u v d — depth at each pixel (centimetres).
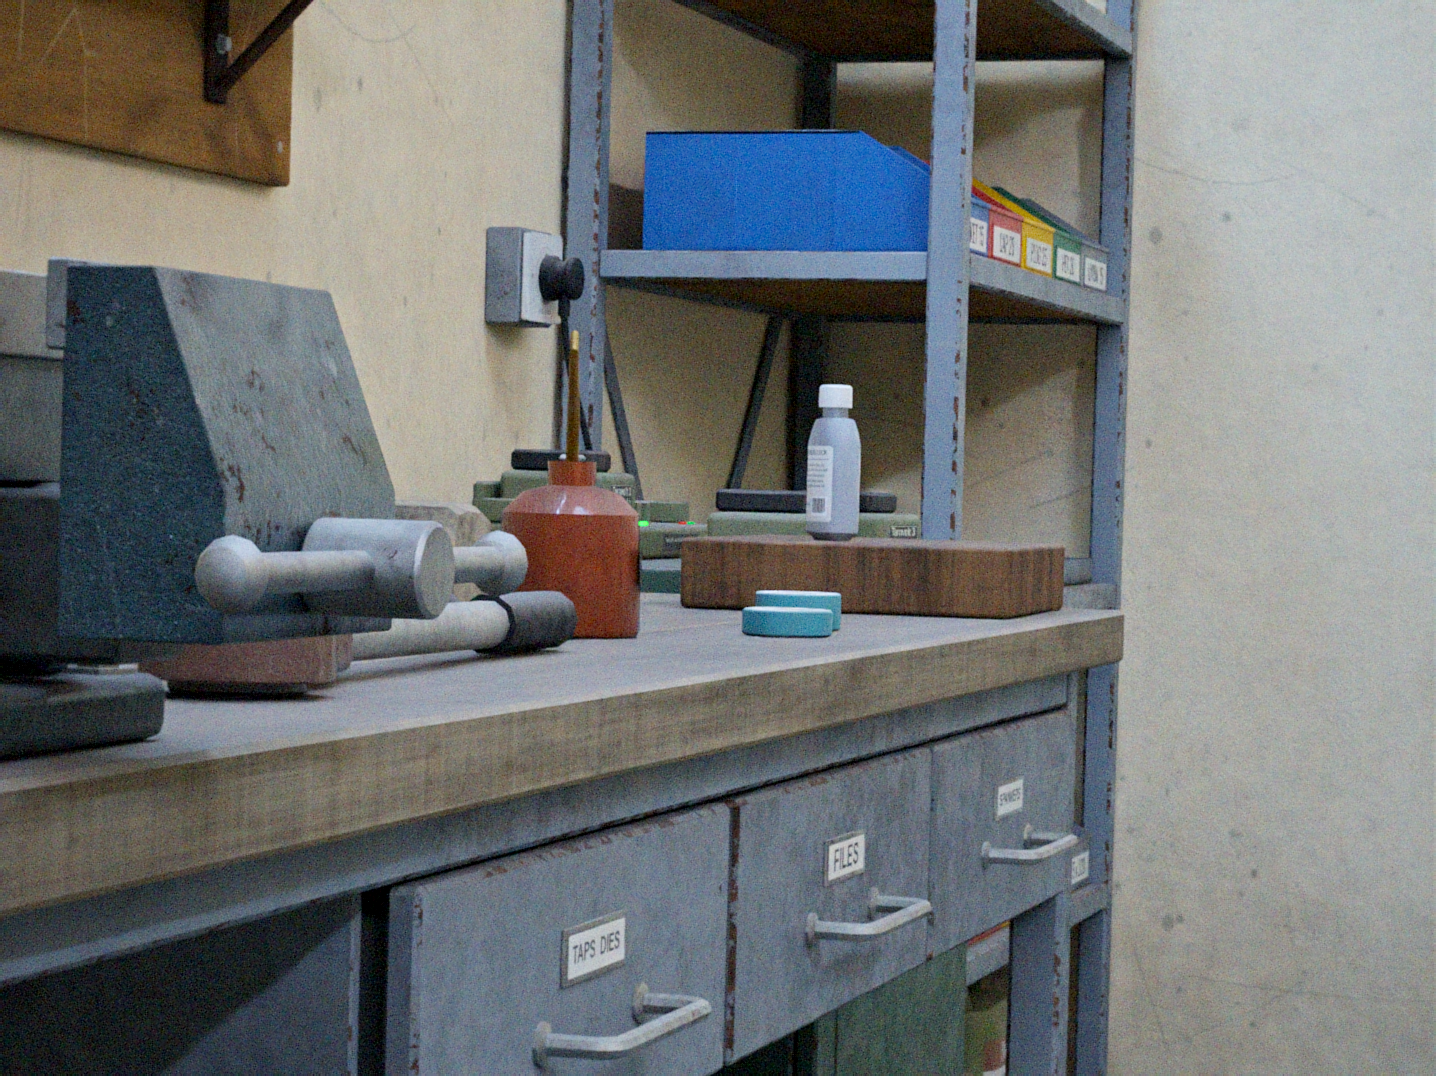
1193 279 408.9
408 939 133.8
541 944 146.8
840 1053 278.3
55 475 110.7
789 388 419.1
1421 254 400.7
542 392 337.1
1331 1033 404.5
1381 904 402.6
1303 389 405.0
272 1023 134.5
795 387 417.7
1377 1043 402.8
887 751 204.5
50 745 106.0
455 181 313.8
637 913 158.9
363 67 293.1
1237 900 407.8
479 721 132.6
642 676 158.0
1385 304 402.0
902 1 368.5
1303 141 404.8
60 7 238.4
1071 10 370.7
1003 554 235.9
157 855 106.6
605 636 192.8
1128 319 407.4
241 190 271.1
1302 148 404.9
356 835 122.1
